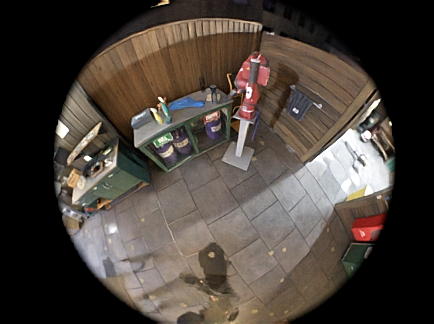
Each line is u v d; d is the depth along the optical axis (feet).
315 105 3.797
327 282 2.494
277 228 4.667
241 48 3.974
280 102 5.637
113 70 1.999
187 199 5.460
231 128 7.642
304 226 4.549
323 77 2.667
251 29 3.059
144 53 2.302
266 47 3.869
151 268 3.571
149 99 4.030
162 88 4.010
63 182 2.097
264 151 6.733
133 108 3.823
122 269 3.118
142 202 5.285
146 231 4.539
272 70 4.679
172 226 4.785
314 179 5.761
